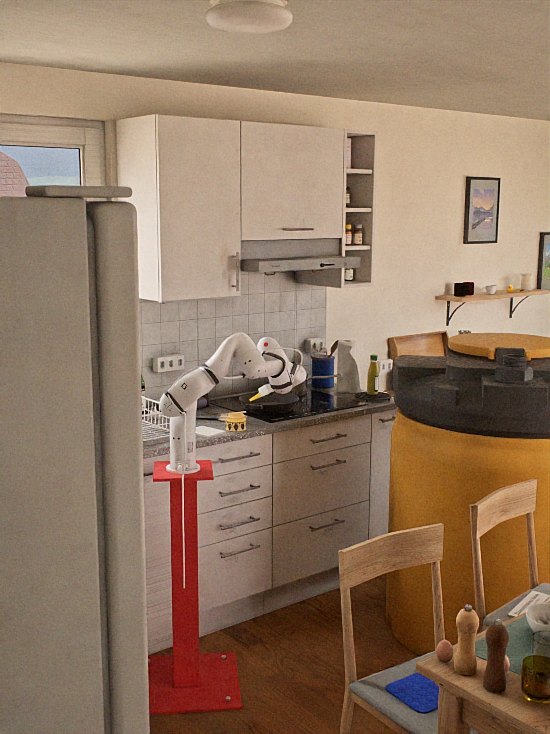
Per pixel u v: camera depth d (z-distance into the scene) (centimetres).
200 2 238.5
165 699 326.8
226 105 407.2
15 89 345.1
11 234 87.7
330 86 404.6
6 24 268.9
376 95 436.5
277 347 316.3
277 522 386.8
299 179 395.0
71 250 92.0
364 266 435.4
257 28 232.3
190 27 272.0
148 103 382.1
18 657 95.2
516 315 569.8
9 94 343.9
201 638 375.9
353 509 415.9
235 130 369.6
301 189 396.6
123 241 95.6
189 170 358.5
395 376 367.0
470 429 335.1
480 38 287.5
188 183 359.1
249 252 386.1
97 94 366.7
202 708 321.1
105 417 98.0
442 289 520.8
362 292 480.0
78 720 101.2
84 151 371.0
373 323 488.9
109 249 94.7
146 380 401.5
